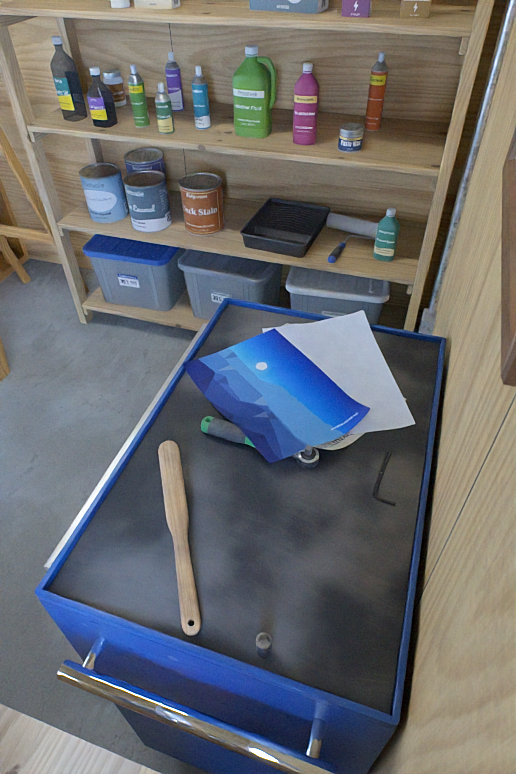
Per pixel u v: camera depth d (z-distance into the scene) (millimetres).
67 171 2614
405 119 1952
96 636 707
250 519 744
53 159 2593
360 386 930
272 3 1560
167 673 717
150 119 2007
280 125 1931
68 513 1861
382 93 1786
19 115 1960
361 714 565
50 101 2386
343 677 596
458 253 1321
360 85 1937
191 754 1118
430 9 1548
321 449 832
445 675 439
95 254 2340
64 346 2526
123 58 2150
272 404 903
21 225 2962
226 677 637
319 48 1899
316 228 2055
